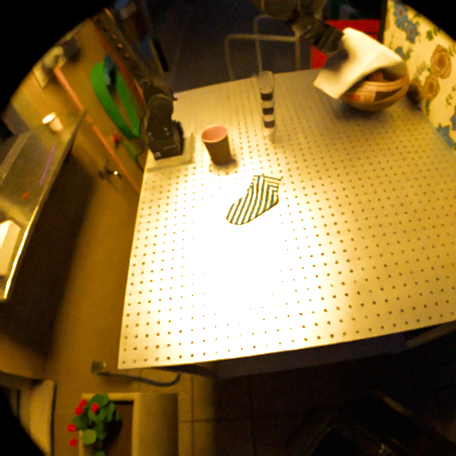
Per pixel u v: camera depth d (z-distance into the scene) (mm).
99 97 1349
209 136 720
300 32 574
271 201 644
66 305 1001
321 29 572
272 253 583
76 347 1015
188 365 779
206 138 715
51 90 984
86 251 1178
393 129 743
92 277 1197
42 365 824
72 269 1068
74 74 1147
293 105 857
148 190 735
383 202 615
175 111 931
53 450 743
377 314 495
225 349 493
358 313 495
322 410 1030
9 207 711
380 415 595
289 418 1174
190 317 533
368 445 702
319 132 769
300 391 1227
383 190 633
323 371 1259
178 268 594
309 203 640
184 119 895
